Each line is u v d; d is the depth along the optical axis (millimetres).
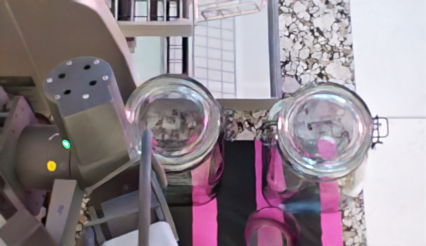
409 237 1898
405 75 2029
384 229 1903
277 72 990
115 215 667
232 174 993
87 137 684
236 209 978
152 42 1016
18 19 747
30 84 893
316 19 1063
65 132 703
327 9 1068
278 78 987
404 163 1955
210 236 967
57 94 686
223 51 1044
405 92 2014
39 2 717
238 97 1024
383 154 1961
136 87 906
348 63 1044
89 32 774
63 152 743
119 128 690
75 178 744
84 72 701
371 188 1934
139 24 805
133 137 760
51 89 692
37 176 752
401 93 2013
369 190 1932
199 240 966
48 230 716
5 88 854
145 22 805
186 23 806
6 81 884
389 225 1906
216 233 968
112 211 682
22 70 857
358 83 2019
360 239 971
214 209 977
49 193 937
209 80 1031
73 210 736
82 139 684
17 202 783
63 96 683
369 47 2051
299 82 1034
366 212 1915
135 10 849
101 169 712
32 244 668
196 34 1051
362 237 972
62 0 714
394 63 2039
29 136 758
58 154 743
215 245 964
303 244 967
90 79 693
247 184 989
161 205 686
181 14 815
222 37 1050
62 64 713
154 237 654
